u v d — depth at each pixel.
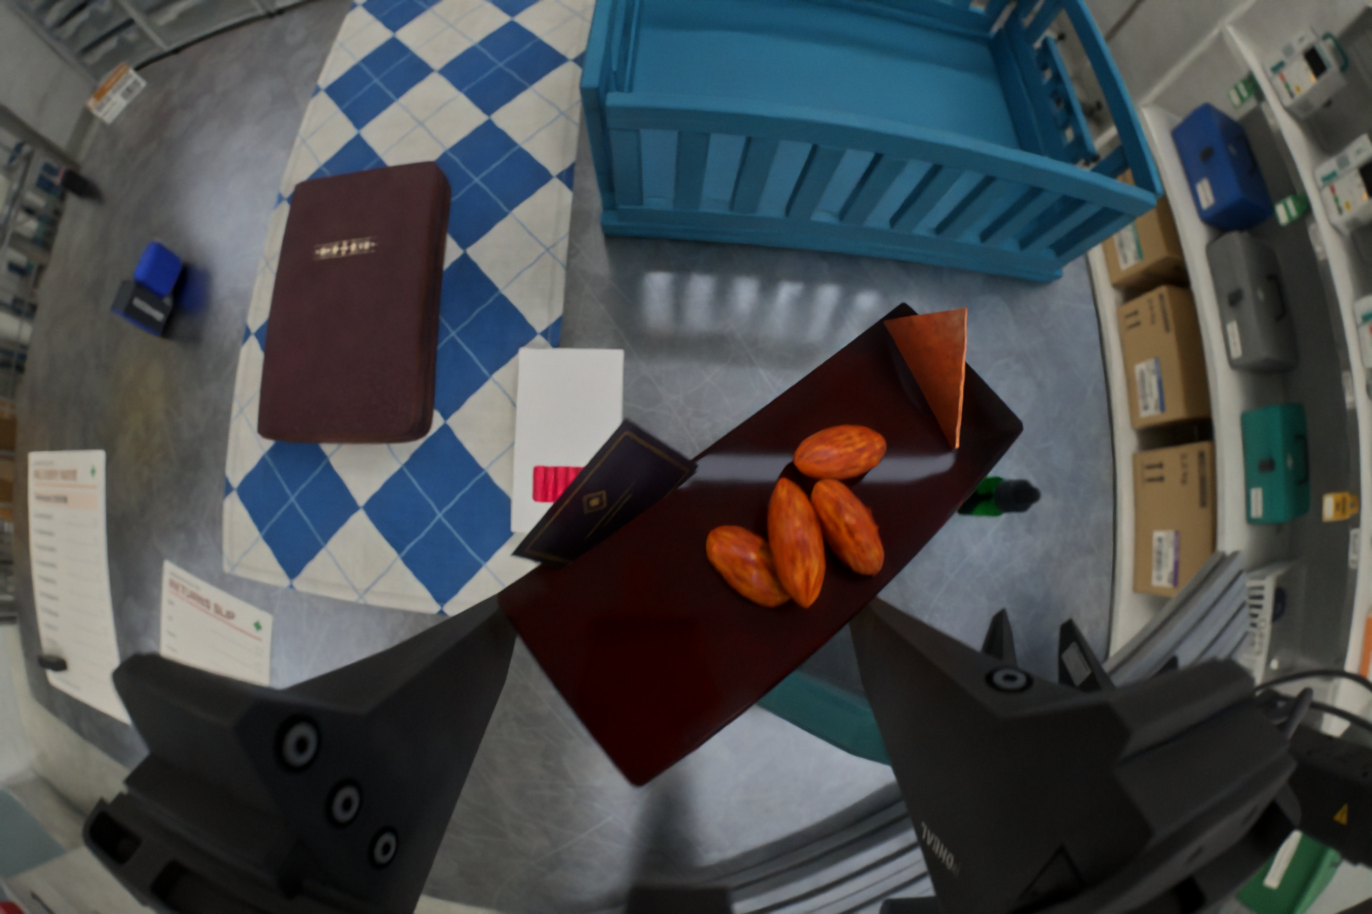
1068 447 0.390
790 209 0.359
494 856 0.323
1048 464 0.387
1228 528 0.783
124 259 0.421
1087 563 0.371
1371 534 0.383
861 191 0.325
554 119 0.440
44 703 0.310
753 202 0.352
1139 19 1.201
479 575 0.369
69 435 0.381
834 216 0.371
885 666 0.093
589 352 0.386
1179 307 1.052
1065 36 1.563
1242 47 0.591
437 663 0.081
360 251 0.377
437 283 0.397
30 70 1.067
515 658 0.359
